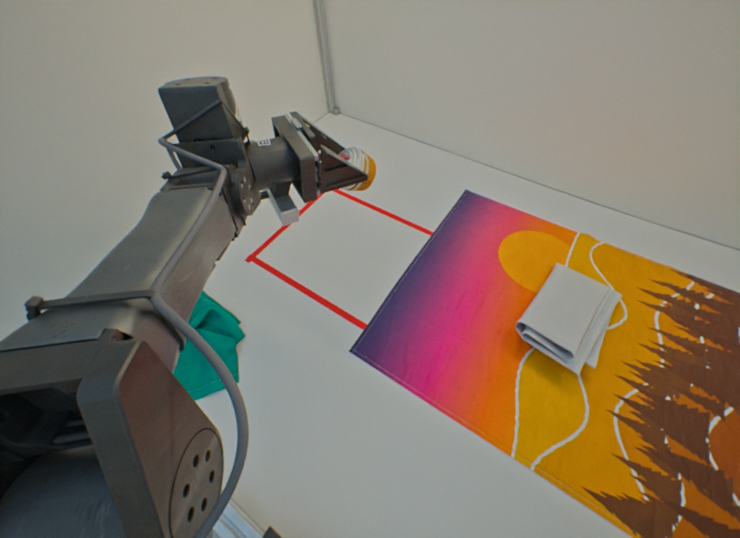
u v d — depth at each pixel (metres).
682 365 0.575
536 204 0.816
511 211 0.801
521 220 0.783
